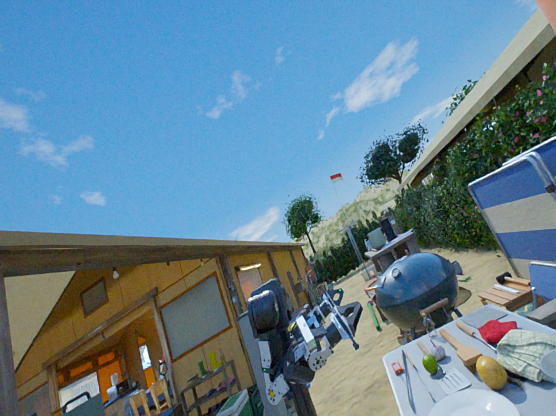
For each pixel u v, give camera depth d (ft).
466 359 2.783
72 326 15.483
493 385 2.379
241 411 9.638
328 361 12.405
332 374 10.820
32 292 14.454
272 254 22.917
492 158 11.835
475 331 3.485
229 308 12.801
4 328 4.440
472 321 3.729
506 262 11.430
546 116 7.796
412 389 3.104
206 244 10.979
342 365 11.085
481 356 2.604
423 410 2.700
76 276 15.875
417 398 2.914
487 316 3.638
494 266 11.763
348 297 24.342
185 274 13.734
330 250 42.023
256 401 10.799
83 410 5.467
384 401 7.299
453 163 12.958
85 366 21.181
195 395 12.347
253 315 2.668
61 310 15.867
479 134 11.066
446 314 4.550
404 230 29.583
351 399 8.311
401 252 9.241
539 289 5.083
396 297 5.138
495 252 13.383
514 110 10.061
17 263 4.971
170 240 8.810
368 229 41.308
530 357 2.351
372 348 10.963
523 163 4.998
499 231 6.641
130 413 17.274
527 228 5.615
